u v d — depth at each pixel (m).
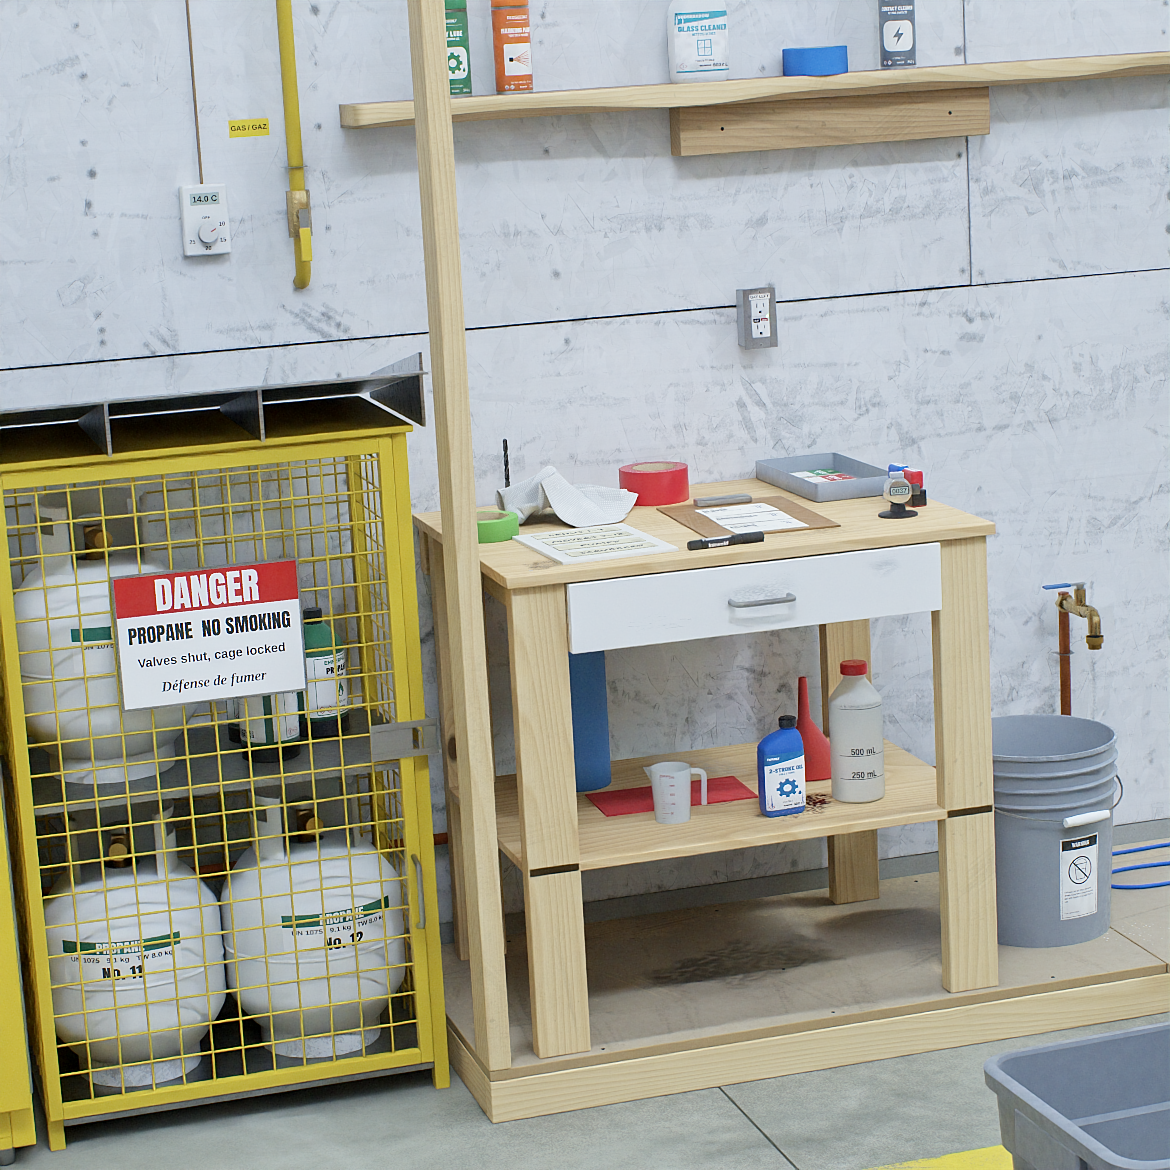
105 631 4.544
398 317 5.030
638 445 5.201
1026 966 4.972
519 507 4.864
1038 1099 3.634
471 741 4.509
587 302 5.124
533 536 4.778
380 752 4.632
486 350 5.087
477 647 4.484
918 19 5.208
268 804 4.771
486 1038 4.613
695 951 5.145
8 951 4.447
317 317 4.989
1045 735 5.259
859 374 5.300
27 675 4.595
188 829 5.088
